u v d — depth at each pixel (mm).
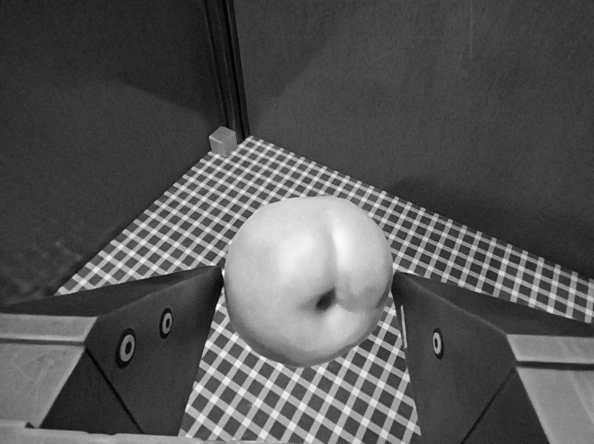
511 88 423
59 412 59
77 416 63
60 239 496
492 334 69
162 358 98
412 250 579
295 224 141
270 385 455
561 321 74
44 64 386
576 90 391
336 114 587
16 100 377
